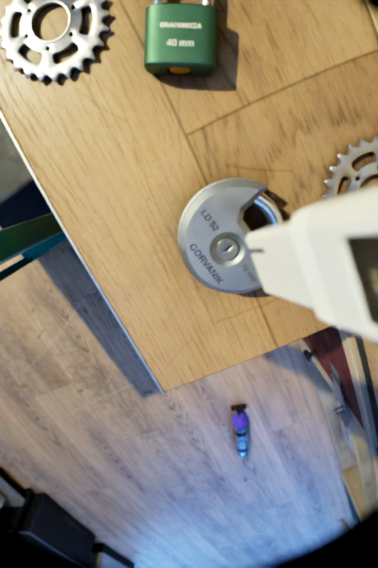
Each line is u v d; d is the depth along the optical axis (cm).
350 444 111.4
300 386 126.1
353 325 5.6
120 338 120.2
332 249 5.4
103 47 15.4
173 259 19.1
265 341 20.9
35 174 17.8
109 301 20.4
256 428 134.3
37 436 140.3
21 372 127.4
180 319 20.5
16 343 122.5
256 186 15.4
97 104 16.3
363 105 15.9
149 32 13.7
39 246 93.2
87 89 16.1
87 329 119.3
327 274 5.9
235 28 14.9
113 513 160.4
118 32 15.1
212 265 16.7
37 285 113.7
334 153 16.8
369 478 92.1
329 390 114.7
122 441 138.9
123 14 14.8
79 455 143.5
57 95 16.2
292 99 16.0
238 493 150.9
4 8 14.5
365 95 15.7
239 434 127.5
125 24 15.0
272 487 149.2
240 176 17.4
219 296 19.9
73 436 139.0
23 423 137.7
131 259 19.2
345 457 128.0
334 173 16.8
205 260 16.6
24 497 156.3
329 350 57.8
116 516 161.4
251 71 15.6
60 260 110.3
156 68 14.6
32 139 17.0
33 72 15.4
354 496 117.3
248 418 132.3
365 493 95.5
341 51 15.0
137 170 17.5
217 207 15.7
